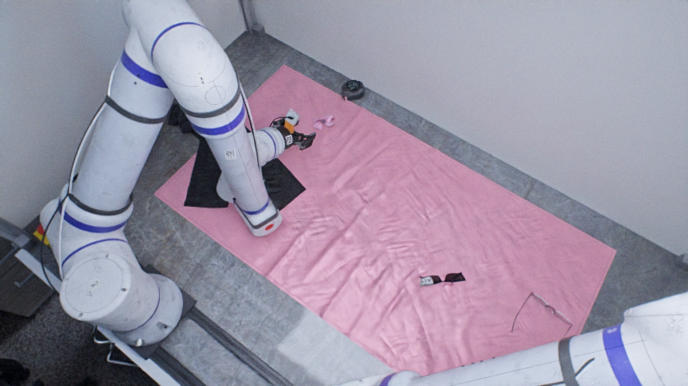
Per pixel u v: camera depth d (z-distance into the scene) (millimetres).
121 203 1006
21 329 1972
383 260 1306
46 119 1222
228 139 861
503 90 1229
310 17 1496
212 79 709
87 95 1293
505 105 1268
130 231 1349
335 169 1451
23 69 1097
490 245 1329
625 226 1355
